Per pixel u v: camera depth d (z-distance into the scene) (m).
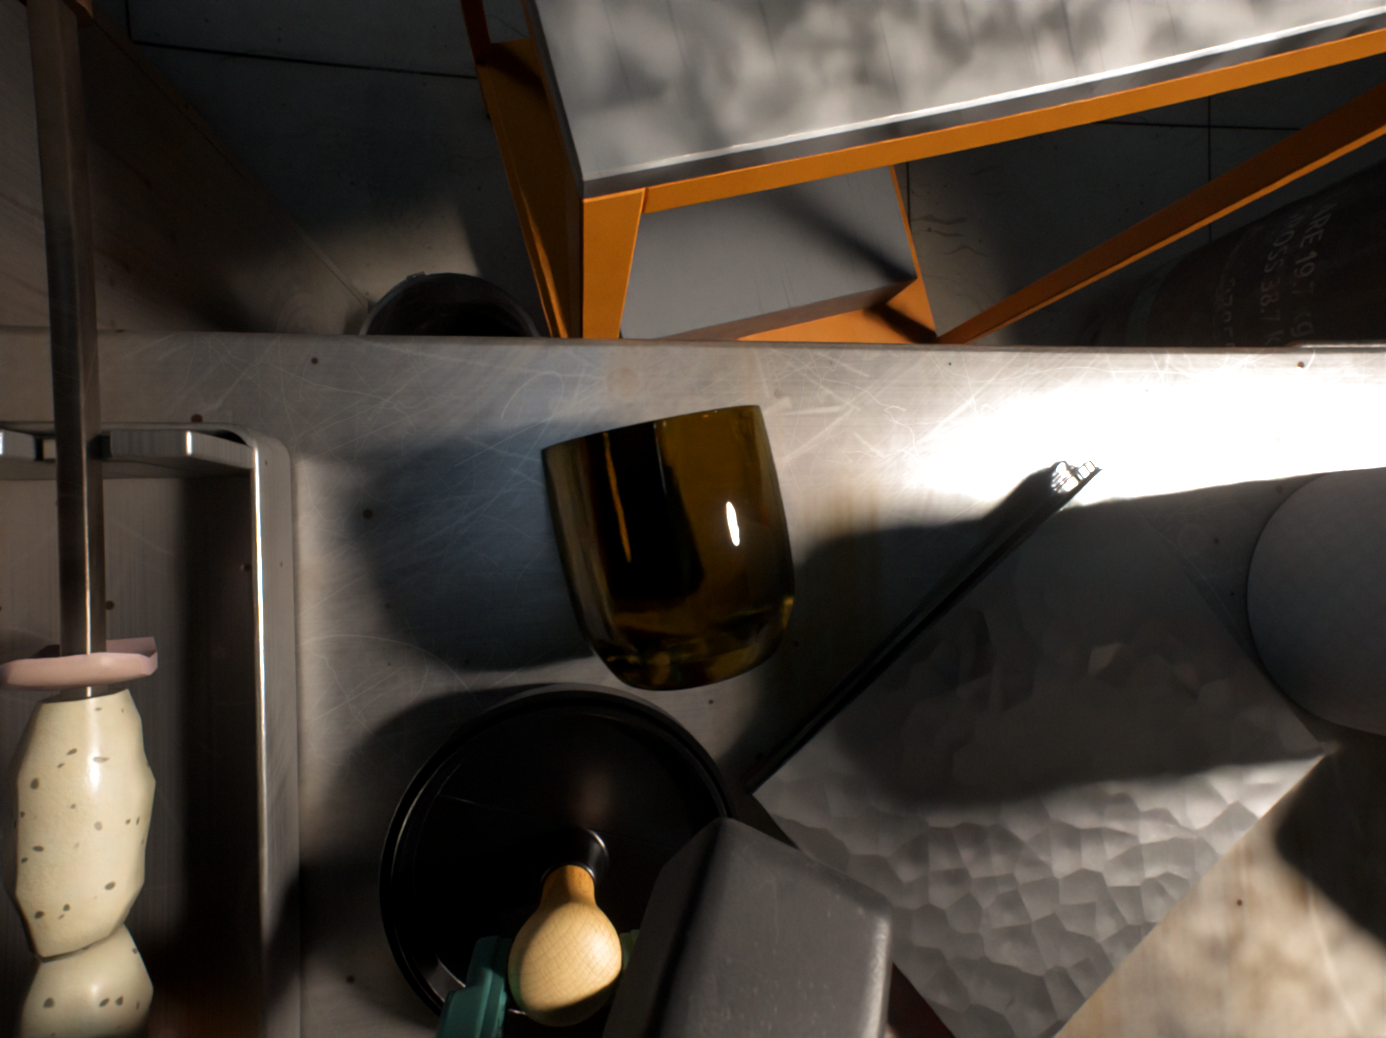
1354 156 1.319
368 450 0.259
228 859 0.246
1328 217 0.795
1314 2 0.287
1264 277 0.849
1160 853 0.288
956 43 0.263
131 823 0.191
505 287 1.068
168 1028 0.243
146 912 0.242
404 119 1.047
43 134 0.190
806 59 0.253
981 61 0.264
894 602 0.292
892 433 0.293
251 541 0.249
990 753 0.277
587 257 0.307
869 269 0.897
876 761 0.268
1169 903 0.288
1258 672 0.297
